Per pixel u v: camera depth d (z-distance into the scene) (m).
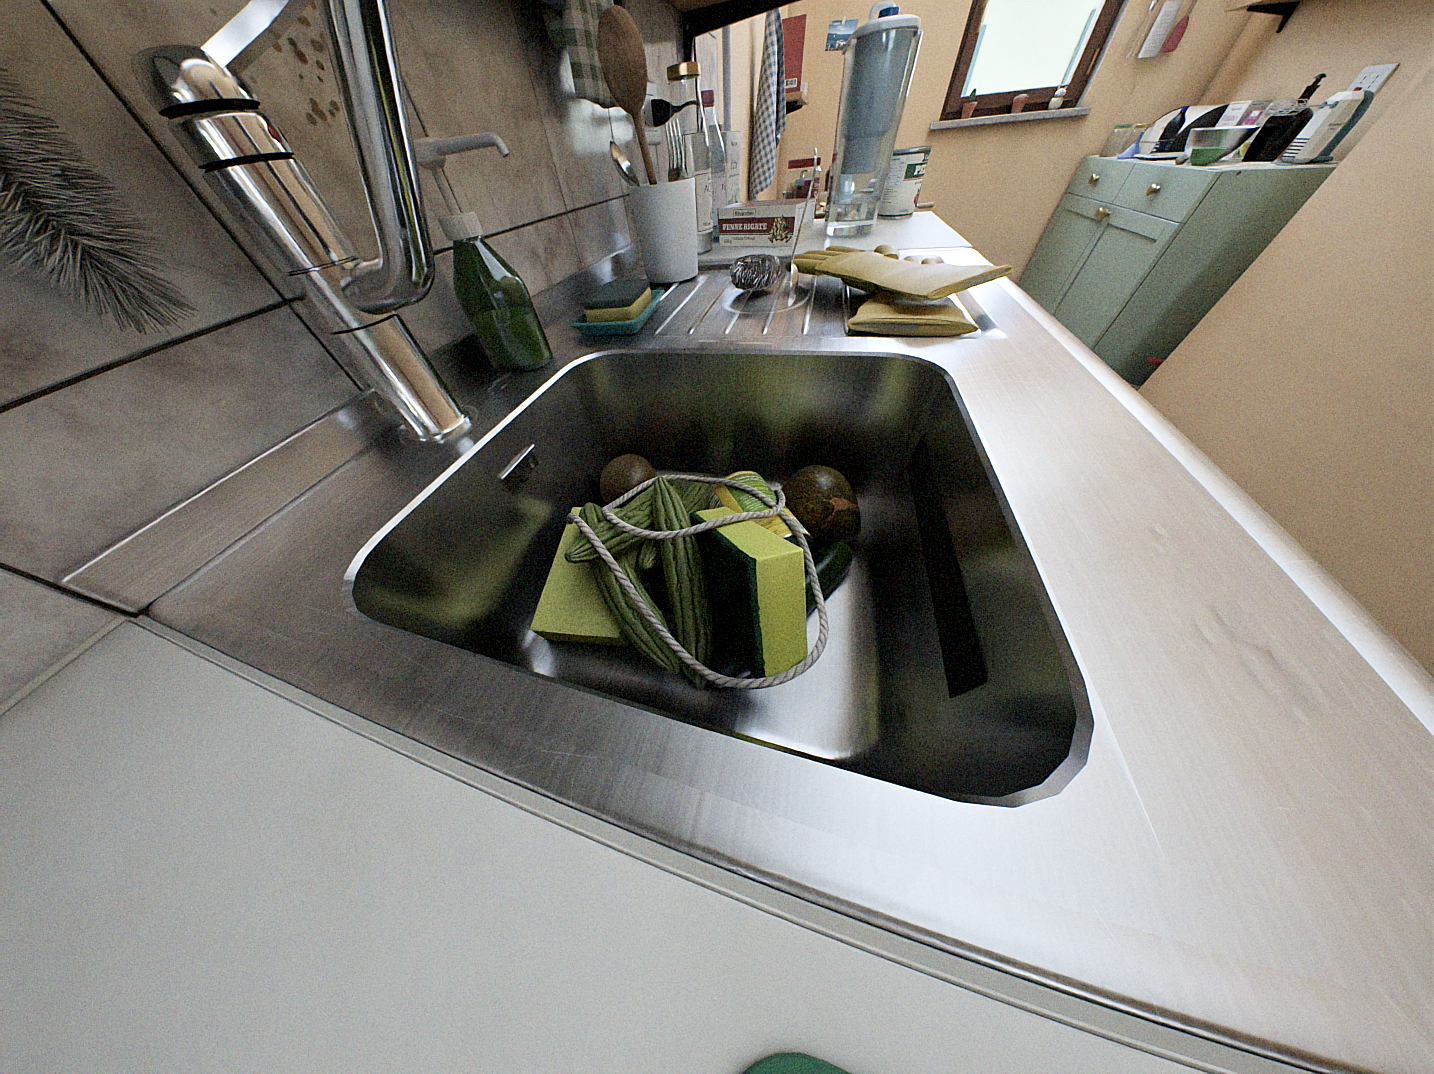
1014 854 0.091
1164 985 0.073
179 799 0.118
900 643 0.260
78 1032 0.081
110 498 0.170
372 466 0.262
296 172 0.172
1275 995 0.070
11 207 0.111
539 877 0.097
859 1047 0.073
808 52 1.804
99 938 0.093
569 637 0.305
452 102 0.300
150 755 0.129
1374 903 0.076
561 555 0.336
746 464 0.431
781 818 0.102
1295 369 0.976
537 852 0.101
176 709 0.141
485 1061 0.076
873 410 0.340
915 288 0.334
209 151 0.151
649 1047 0.075
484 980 0.084
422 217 0.170
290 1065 0.076
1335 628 0.118
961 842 0.094
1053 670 0.128
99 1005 0.084
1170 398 1.334
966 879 0.089
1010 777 0.119
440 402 0.269
